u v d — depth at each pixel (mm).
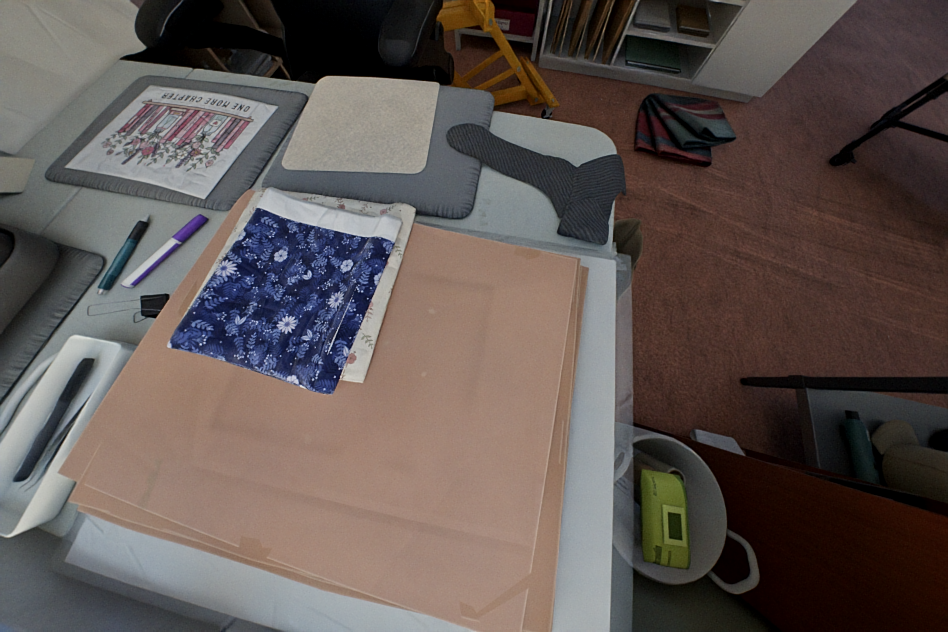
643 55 1503
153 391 242
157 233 337
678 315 1068
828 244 1194
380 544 205
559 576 212
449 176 358
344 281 270
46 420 246
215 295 253
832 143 1427
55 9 412
